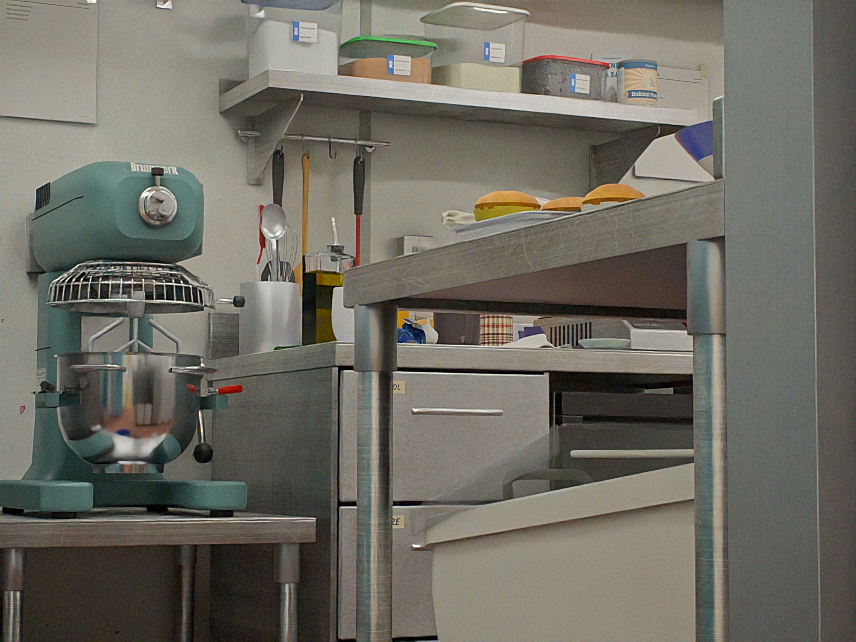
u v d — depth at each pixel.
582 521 1.614
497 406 3.266
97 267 3.181
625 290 1.890
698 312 1.341
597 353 3.359
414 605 3.172
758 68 1.280
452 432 3.225
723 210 1.316
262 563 3.438
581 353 3.345
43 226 3.384
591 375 3.777
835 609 1.203
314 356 3.230
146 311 3.383
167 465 3.727
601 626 1.579
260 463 3.467
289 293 3.669
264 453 3.449
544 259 1.556
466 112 3.978
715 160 1.327
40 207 3.411
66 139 3.685
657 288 1.867
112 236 3.106
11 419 3.601
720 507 1.327
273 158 3.800
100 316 3.390
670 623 1.481
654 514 1.508
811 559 1.207
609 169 4.138
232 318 3.784
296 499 3.290
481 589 1.786
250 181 3.838
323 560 3.163
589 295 1.949
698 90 4.322
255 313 3.652
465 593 1.818
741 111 1.297
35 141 3.659
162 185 3.135
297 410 3.301
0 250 3.615
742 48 1.299
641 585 1.522
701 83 4.327
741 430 1.283
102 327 3.390
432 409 3.169
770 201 1.262
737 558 1.283
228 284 3.808
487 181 4.079
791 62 1.246
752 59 1.287
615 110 3.879
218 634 3.652
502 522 1.738
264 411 3.457
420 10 4.037
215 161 3.814
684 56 4.320
